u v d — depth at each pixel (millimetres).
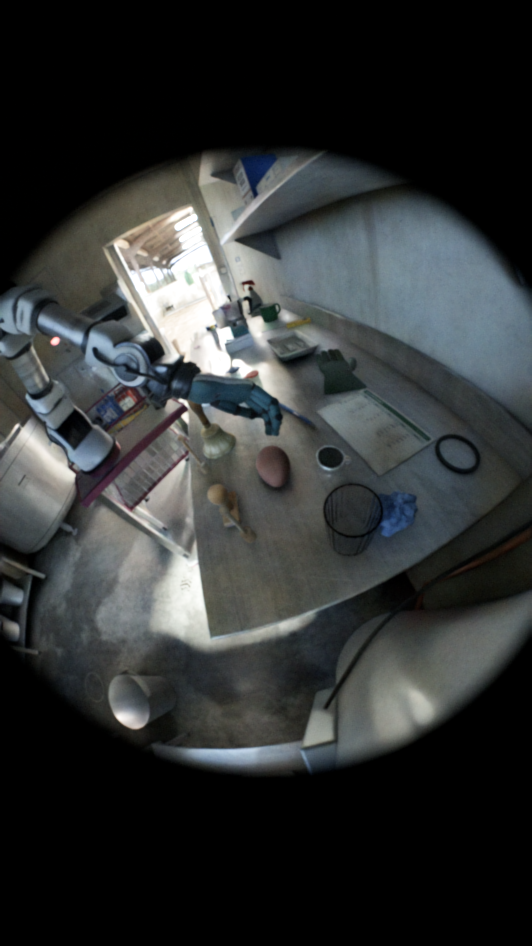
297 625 918
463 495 276
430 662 148
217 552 339
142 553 1400
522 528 251
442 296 277
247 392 349
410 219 221
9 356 254
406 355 446
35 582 1443
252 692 742
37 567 1565
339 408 464
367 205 273
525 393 206
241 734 596
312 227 486
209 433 447
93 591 1276
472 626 149
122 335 270
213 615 275
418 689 121
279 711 658
